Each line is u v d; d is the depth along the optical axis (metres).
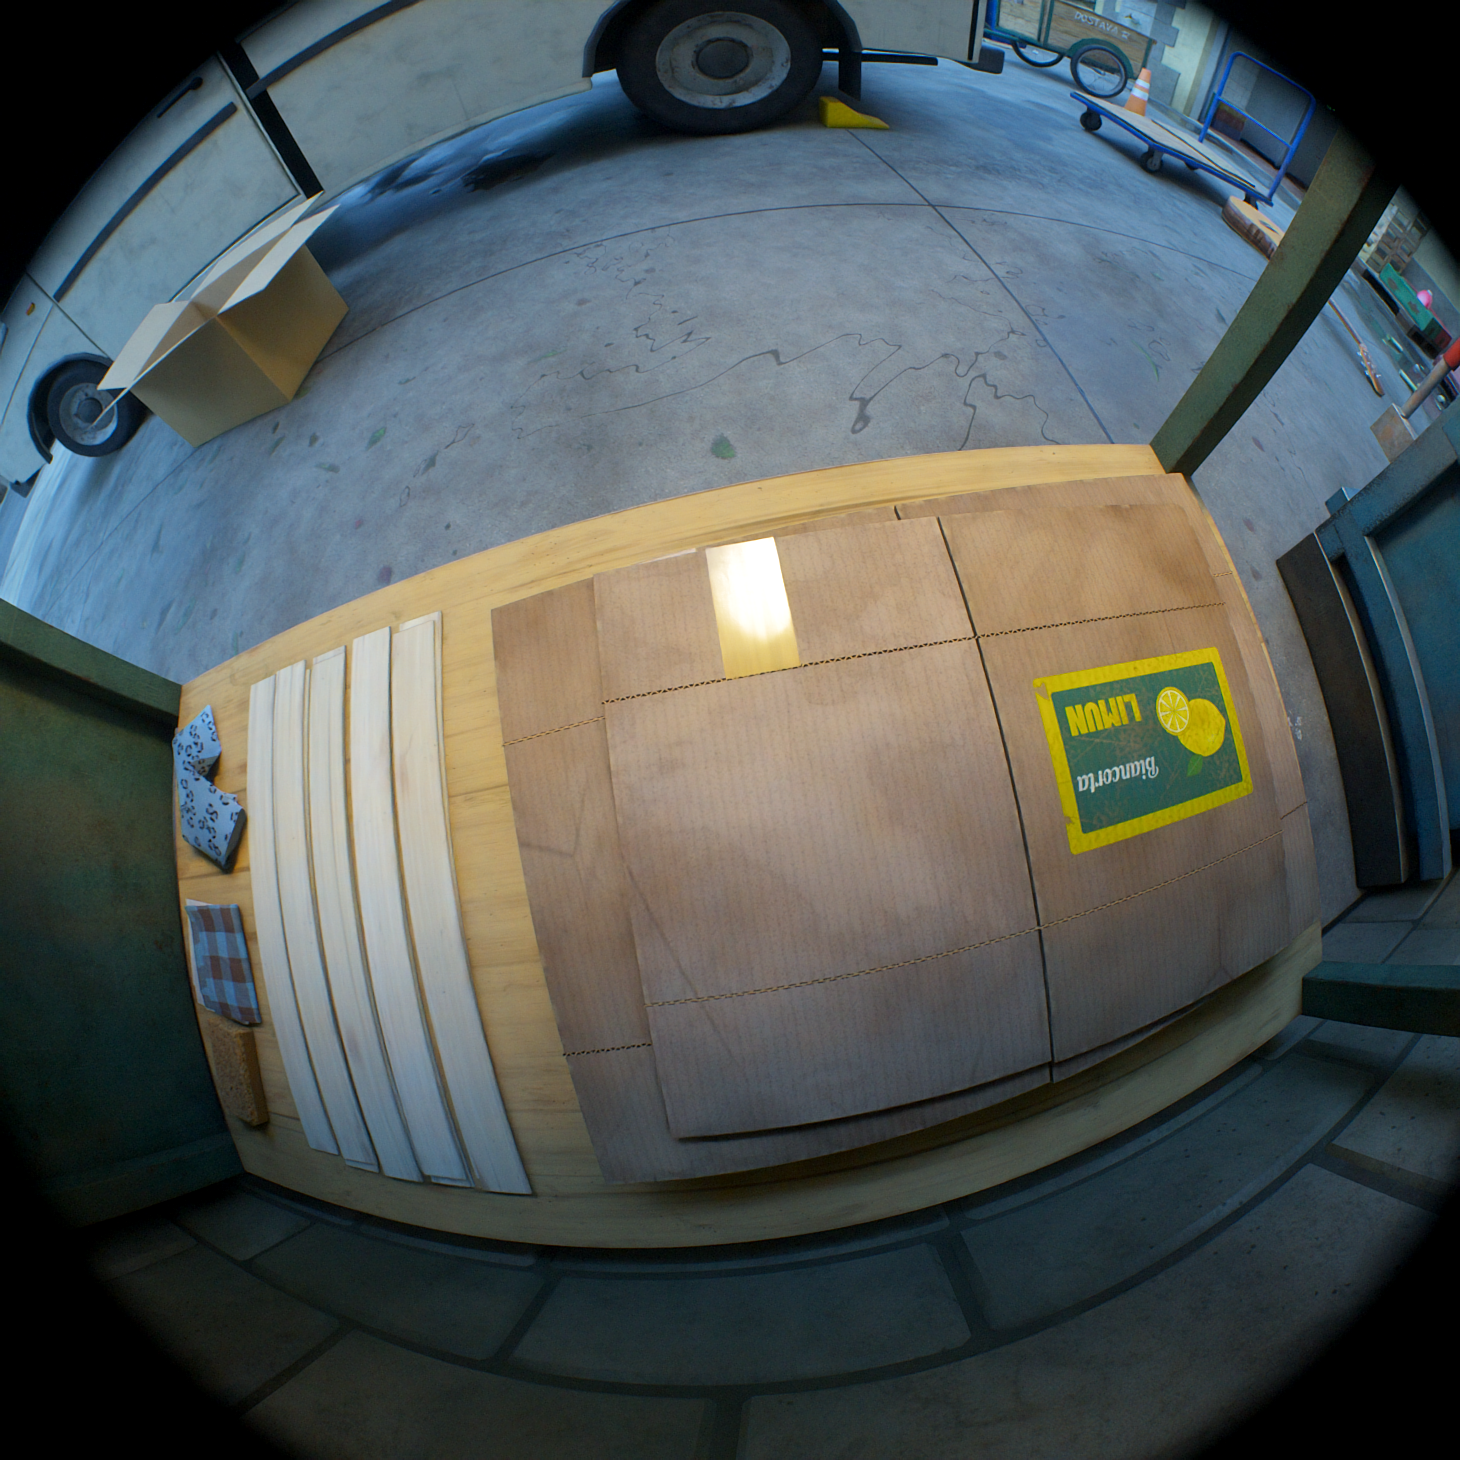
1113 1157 0.349
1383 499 0.363
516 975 0.394
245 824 0.439
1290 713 0.598
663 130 1.090
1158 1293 0.158
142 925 0.376
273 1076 0.378
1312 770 0.576
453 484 0.768
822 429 0.738
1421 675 0.374
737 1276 0.342
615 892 0.351
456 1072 0.371
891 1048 0.310
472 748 0.436
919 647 0.363
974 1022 0.309
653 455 0.746
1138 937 0.309
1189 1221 0.208
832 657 0.365
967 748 0.347
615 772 0.359
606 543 0.467
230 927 0.400
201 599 0.792
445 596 0.470
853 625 0.369
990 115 1.114
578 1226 0.343
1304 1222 0.123
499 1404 0.154
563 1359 0.219
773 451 0.734
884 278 0.818
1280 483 0.685
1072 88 1.441
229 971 0.392
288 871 0.416
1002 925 0.321
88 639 0.853
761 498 0.466
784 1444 0.133
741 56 0.755
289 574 0.769
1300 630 0.623
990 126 1.072
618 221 0.926
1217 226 0.950
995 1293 0.236
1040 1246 0.270
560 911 0.351
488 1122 0.361
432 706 0.438
